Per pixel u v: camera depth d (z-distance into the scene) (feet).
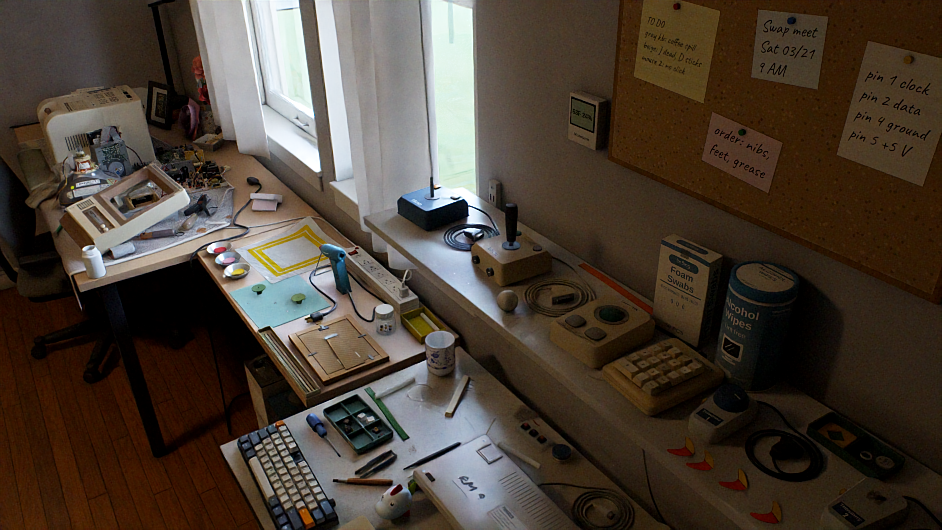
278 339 5.937
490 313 3.817
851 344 3.028
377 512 4.277
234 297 6.503
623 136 3.703
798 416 3.102
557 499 4.468
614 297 3.707
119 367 9.631
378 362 5.628
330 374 5.476
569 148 4.167
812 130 2.832
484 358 5.811
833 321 3.067
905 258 2.675
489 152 4.868
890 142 2.593
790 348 3.294
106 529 7.358
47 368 9.641
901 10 2.435
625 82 3.581
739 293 3.062
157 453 8.154
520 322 3.741
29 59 10.377
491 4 4.372
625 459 4.616
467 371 5.551
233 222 7.743
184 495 7.724
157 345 10.035
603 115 3.808
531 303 3.867
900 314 2.811
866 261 2.807
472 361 5.655
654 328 3.562
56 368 9.638
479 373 5.527
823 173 2.848
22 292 8.677
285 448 4.753
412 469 4.704
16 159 10.793
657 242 3.801
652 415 3.103
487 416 5.118
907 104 2.506
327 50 6.735
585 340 3.399
